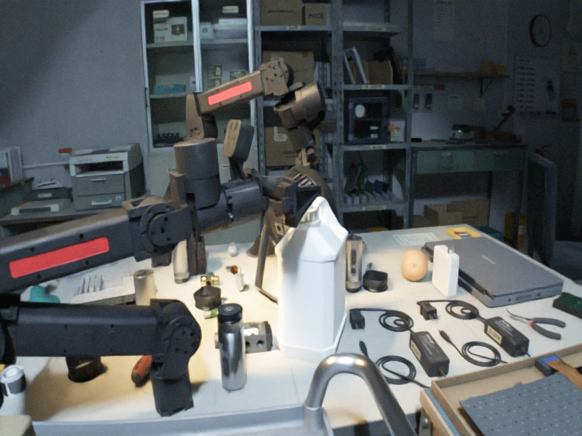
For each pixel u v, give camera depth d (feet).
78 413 1.790
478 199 10.888
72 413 1.788
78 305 1.612
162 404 1.778
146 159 9.718
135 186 8.452
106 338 1.574
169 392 1.762
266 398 1.906
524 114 10.493
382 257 3.617
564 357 1.690
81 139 9.396
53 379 2.033
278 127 9.440
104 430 1.455
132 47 9.114
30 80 8.916
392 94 10.171
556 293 2.642
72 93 9.136
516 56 10.341
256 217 1.891
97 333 1.554
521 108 10.692
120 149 8.130
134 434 1.473
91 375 2.045
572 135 11.164
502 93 10.560
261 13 8.290
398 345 2.273
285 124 3.015
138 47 9.133
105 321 1.569
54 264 1.425
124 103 9.364
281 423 1.540
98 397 1.910
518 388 1.467
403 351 2.212
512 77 10.499
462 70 10.271
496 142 9.428
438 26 9.929
